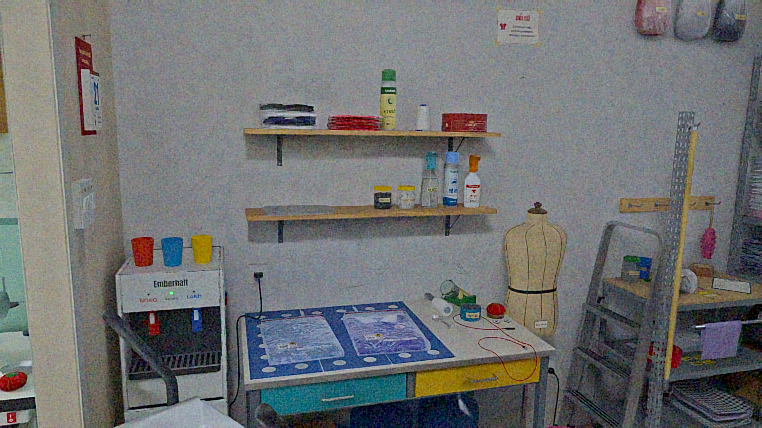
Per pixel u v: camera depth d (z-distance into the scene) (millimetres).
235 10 2024
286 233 2219
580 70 2470
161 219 2075
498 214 2477
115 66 1945
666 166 2694
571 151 2528
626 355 2586
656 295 2286
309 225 2240
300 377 1666
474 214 2443
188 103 2033
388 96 2103
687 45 2609
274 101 2118
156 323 1819
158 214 2069
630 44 2521
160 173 2047
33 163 1294
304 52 2119
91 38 1647
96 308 1612
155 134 2019
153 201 2056
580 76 2476
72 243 1377
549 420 2752
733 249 2862
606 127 2560
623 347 2680
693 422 2633
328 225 2263
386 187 2149
